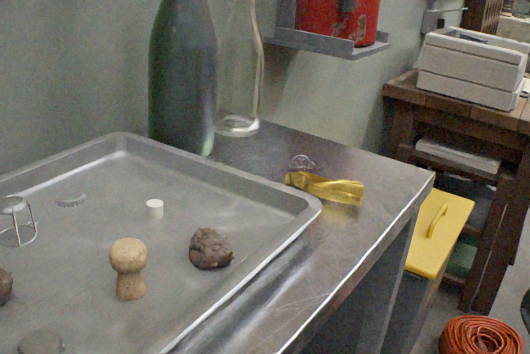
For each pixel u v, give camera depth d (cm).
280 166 64.0
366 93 151.0
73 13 57.5
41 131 58.9
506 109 141.9
